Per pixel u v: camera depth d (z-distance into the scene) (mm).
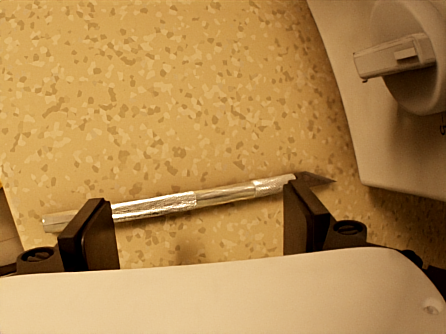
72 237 116
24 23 180
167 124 182
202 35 178
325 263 63
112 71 181
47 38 180
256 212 185
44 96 183
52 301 69
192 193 178
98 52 180
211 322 52
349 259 62
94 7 178
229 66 179
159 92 181
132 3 177
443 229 181
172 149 183
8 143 185
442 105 73
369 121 143
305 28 175
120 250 188
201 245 187
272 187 175
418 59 66
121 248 188
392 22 80
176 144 183
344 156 180
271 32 176
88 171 185
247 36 177
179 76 180
